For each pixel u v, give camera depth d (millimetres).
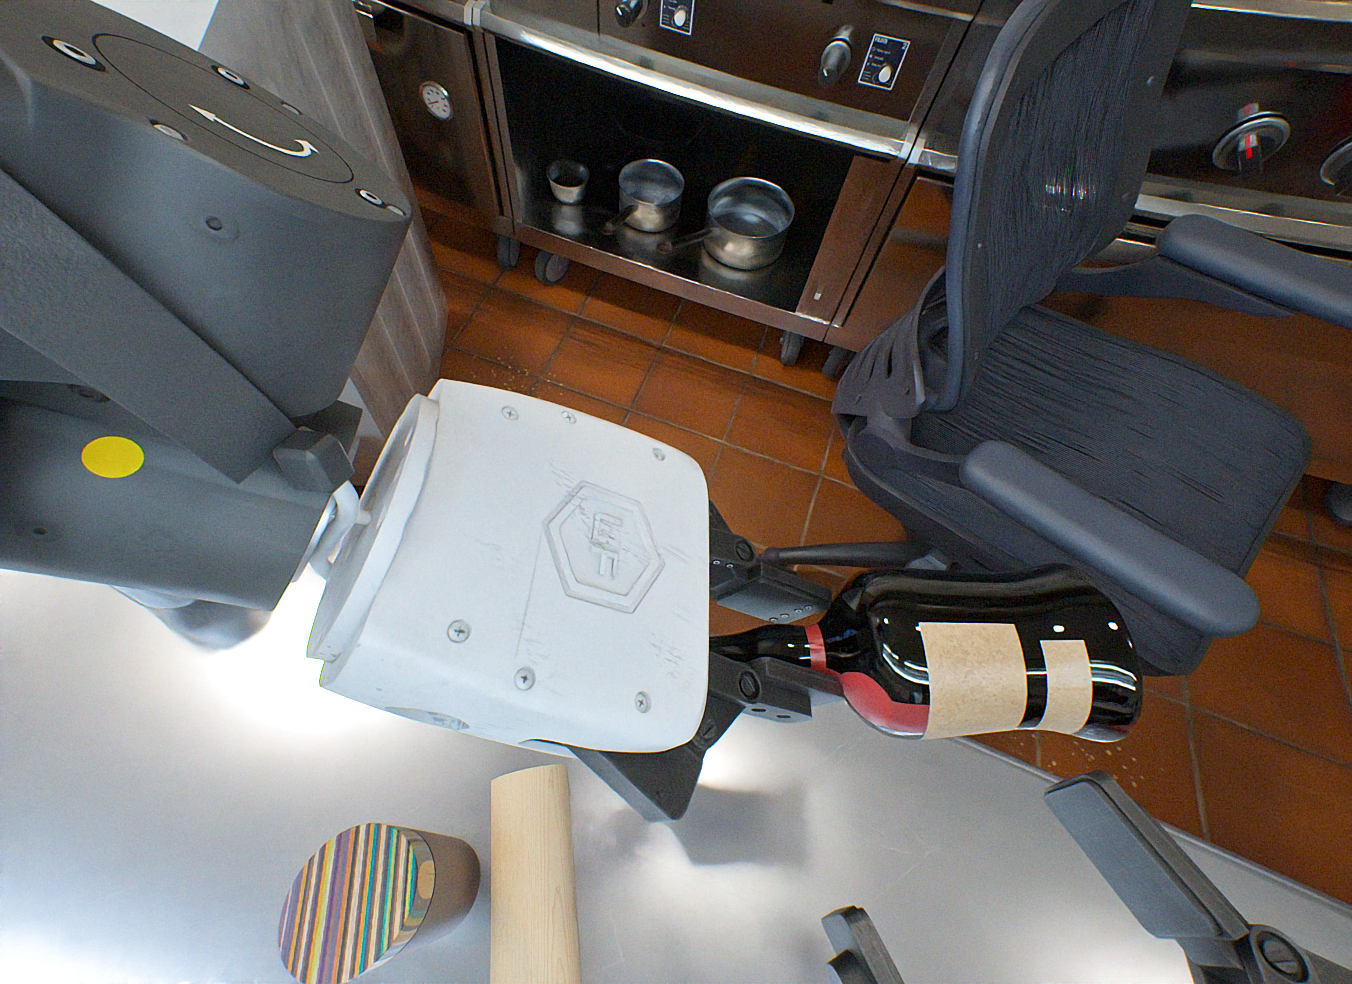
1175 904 209
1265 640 1475
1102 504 719
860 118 1190
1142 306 1274
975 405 1024
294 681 480
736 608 265
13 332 101
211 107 123
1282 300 930
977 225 654
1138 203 1136
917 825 465
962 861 458
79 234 107
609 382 1693
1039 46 640
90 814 438
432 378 1595
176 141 104
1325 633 1496
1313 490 1681
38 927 413
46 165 100
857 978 195
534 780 414
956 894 449
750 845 449
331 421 160
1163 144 1098
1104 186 888
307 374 136
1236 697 1407
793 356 1691
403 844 288
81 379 108
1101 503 719
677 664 186
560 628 170
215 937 411
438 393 187
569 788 456
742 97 1202
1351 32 929
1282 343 1263
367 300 138
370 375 1189
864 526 1532
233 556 147
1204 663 1437
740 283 1599
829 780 473
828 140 1197
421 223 1533
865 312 1470
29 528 135
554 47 1247
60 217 104
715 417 1662
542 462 189
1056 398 1031
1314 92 1015
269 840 434
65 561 141
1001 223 742
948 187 1202
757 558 254
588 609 176
